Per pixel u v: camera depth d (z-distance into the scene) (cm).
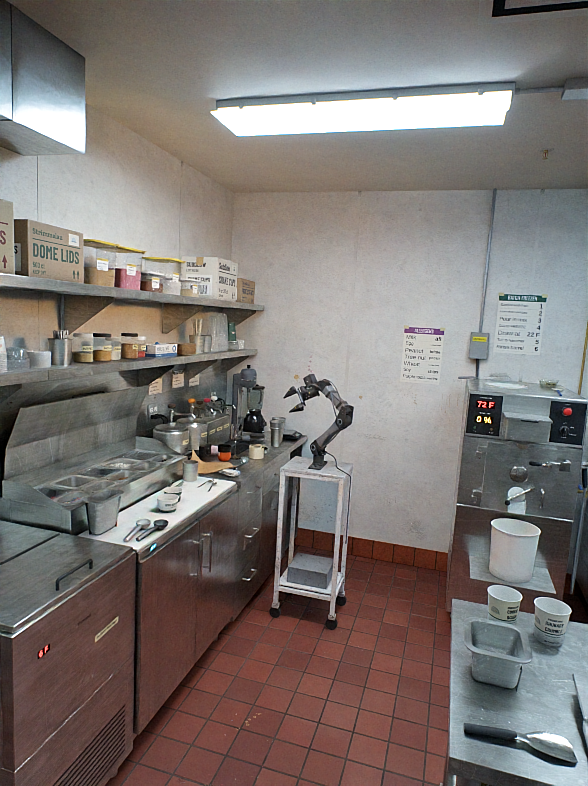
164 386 341.7
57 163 237.5
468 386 322.2
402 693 267.2
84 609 174.7
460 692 133.3
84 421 258.2
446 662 294.1
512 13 145.1
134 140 289.3
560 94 213.8
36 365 211.7
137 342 310.2
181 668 244.1
